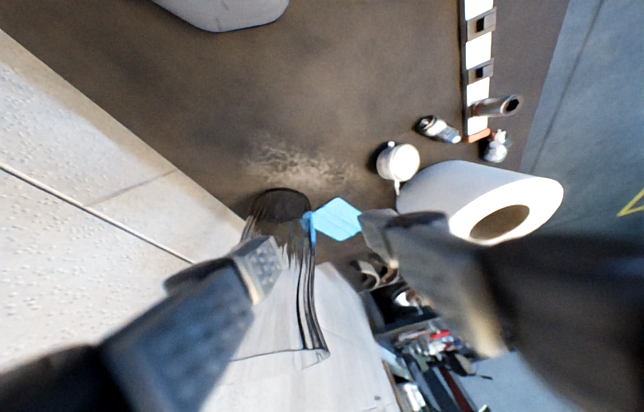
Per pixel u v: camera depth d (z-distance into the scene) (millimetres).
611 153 1673
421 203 230
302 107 183
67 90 231
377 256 682
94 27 128
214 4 108
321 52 158
